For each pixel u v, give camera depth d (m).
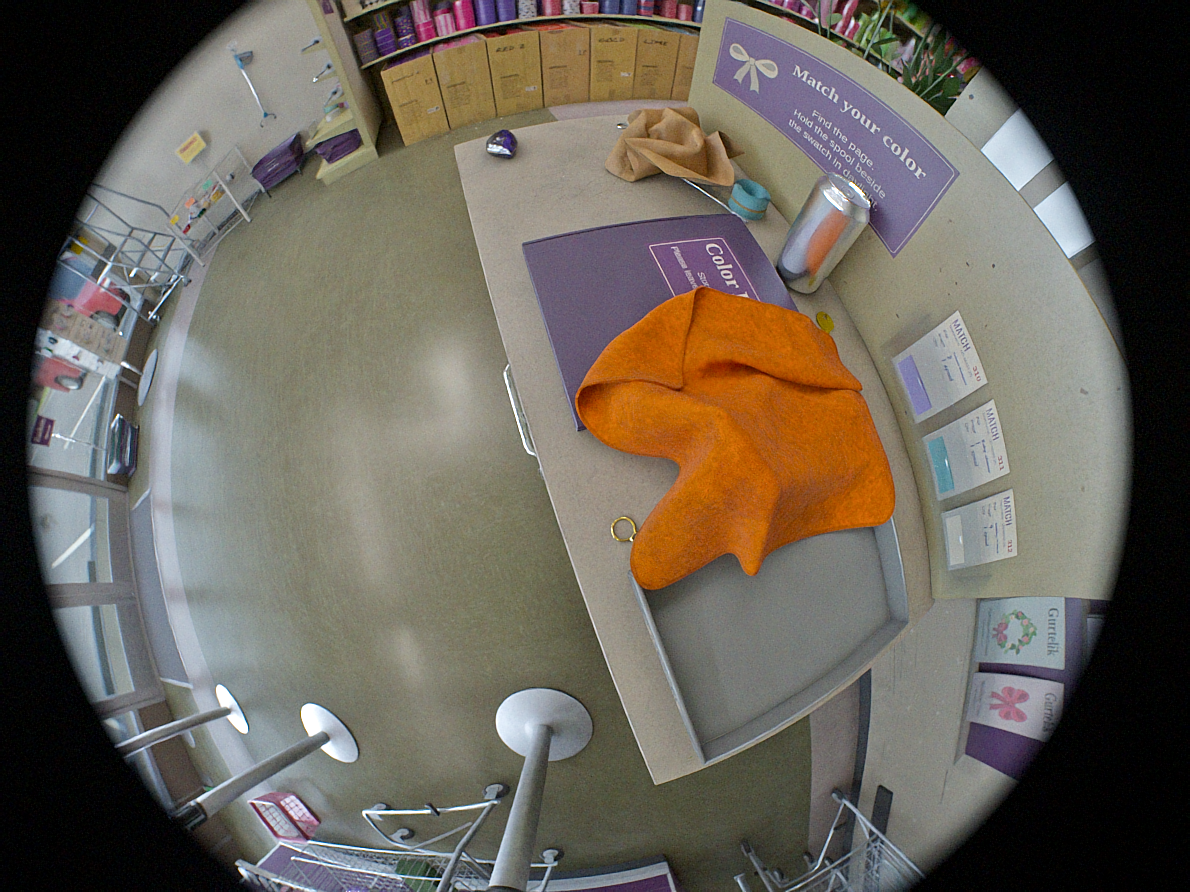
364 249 1.498
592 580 0.318
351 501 1.224
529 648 1.118
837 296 0.390
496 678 1.090
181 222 1.235
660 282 0.363
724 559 0.317
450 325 1.378
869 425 0.315
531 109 1.794
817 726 0.993
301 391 1.326
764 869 0.582
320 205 1.636
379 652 1.097
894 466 0.339
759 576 0.313
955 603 0.537
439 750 1.004
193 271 1.679
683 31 1.273
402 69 1.062
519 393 0.357
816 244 0.301
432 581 1.166
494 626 1.134
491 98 1.600
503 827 0.894
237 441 1.277
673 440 0.294
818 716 1.007
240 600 1.100
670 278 0.364
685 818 0.903
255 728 0.898
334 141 1.387
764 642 0.297
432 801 0.919
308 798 0.796
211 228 1.663
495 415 1.295
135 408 1.361
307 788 0.825
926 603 0.295
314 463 1.255
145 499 1.171
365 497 1.228
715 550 0.285
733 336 0.346
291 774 0.839
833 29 0.822
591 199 0.418
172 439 1.283
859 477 0.303
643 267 0.367
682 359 0.335
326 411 1.304
